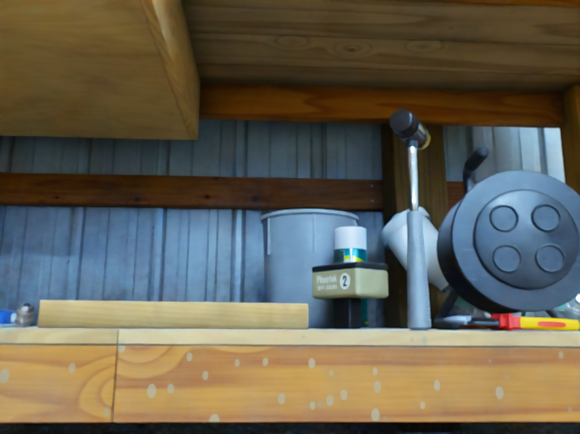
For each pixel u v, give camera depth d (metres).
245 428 1.288
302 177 1.567
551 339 0.666
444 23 1.102
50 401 0.623
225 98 1.369
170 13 0.912
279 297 1.090
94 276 1.481
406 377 0.648
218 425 1.317
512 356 0.660
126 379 0.632
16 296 1.460
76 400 0.624
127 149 1.559
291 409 0.634
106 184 1.494
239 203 1.501
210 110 1.360
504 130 1.630
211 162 1.567
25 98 1.098
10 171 1.528
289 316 0.786
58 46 0.891
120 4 0.772
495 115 1.396
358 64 1.278
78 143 1.560
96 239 1.501
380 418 0.637
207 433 1.224
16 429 1.258
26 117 1.199
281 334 0.652
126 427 1.289
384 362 0.651
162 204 1.490
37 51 0.908
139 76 0.996
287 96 1.379
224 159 1.568
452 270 1.004
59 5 0.776
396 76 1.338
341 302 0.875
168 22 0.894
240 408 0.631
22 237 1.494
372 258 1.531
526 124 1.410
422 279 0.759
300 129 1.599
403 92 1.397
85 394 0.626
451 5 1.040
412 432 1.261
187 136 1.312
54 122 1.227
